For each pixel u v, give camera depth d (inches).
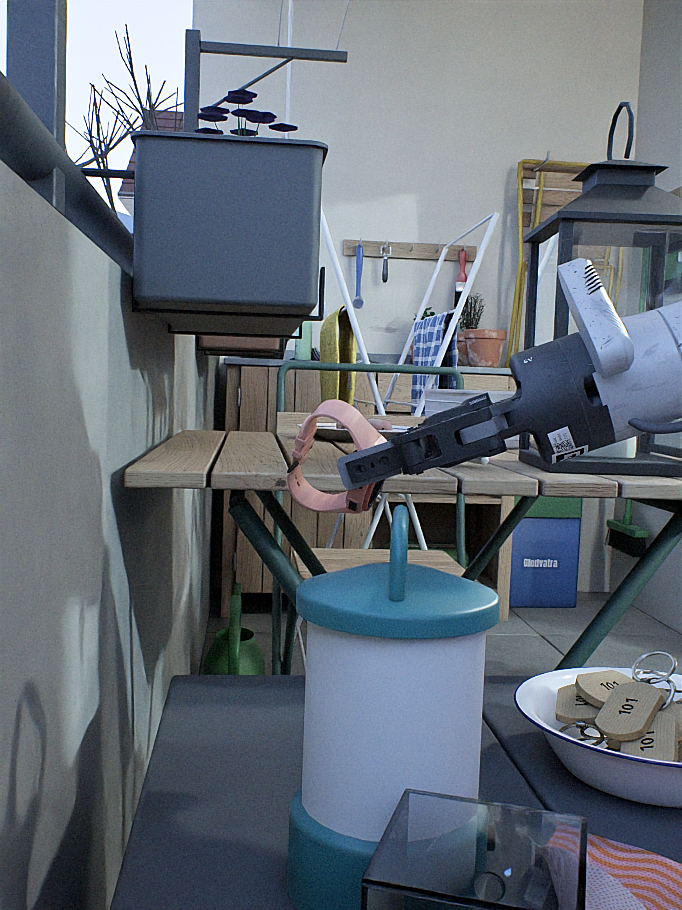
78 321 24.90
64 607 24.04
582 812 21.37
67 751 25.00
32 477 20.08
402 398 120.41
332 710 16.46
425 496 123.89
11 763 18.92
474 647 16.58
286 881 17.96
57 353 22.31
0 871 18.28
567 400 21.55
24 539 19.51
